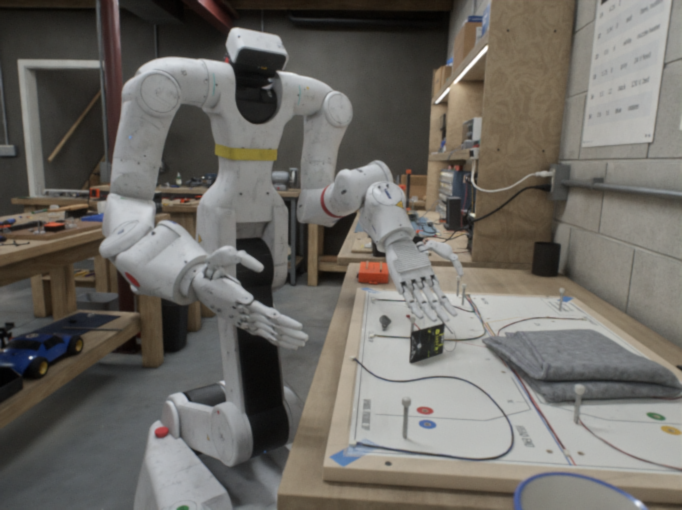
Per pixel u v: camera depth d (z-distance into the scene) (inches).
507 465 21.31
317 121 50.80
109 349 98.53
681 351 37.24
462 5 159.40
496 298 48.00
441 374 30.31
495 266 69.24
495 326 39.64
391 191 37.74
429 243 36.78
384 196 37.33
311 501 20.14
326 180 51.66
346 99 51.62
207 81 42.27
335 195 41.56
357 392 27.65
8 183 215.10
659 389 27.62
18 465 76.29
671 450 22.76
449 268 64.69
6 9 201.74
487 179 67.31
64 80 231.75
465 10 152.91
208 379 107.67
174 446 56.33
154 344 111.62
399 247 36.41
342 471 20.89
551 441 23.24
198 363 115.89
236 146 45.49
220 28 184.54
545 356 30.22
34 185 214.03
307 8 186.24
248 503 51.85
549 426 24.58
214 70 42.62
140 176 40.84
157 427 60.18
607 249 52.17
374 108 199.15
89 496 69.80
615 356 30.53
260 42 43.74
